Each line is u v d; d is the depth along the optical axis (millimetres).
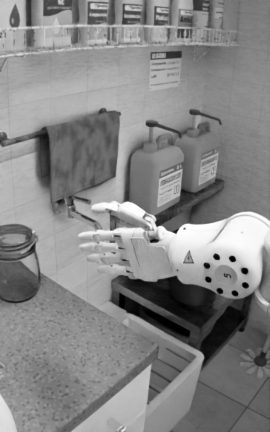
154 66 1484
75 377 652
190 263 498
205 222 2059
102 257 642
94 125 1243
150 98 1536
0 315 776
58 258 1420
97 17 1045
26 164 1178
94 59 1247
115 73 1343
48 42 948
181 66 1626
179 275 521
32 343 716
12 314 782
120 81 1375
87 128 1223
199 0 1409
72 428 586
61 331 751
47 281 888
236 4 1571
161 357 1599
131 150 1549
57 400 604
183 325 1515
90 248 648
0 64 993
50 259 1389
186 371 1394
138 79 1445
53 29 884
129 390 728
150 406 1250
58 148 1158
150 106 1552
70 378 649
